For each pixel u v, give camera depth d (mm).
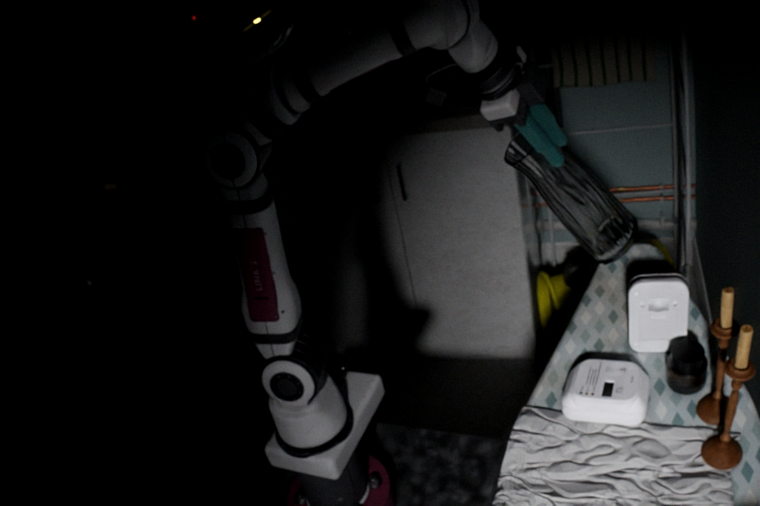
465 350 2457
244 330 2634
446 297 2296
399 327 2414
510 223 2094
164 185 2382
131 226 2534
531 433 906
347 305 2428
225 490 2158
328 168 2173
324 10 2532
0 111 2935
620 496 781
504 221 2096
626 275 1157
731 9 1425
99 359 2978
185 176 2336
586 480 816
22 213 2691
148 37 2786
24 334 3060
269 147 784
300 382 877
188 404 2582
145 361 2892
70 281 2734
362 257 2308
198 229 2387
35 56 2996
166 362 2854
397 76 2455
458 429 2188
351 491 984
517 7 2334
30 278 2886
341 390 1022
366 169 2138
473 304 2280
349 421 959
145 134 2552
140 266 2640
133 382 2776
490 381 2347
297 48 2639
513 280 2192
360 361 2596
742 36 1345
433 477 1079
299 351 886
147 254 2582
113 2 2754
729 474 755
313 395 900
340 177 2177
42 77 3046
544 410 937
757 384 1373
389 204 2178
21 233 2755
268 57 2690
